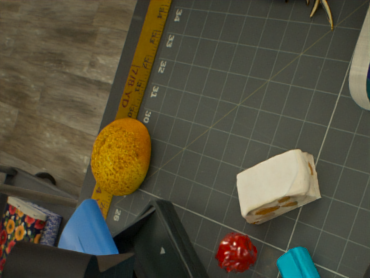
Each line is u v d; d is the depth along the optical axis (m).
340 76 0.526
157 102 0.668
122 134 0.648
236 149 0.590
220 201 0.595
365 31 0.452
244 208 0.539
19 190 1.879
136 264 0.621
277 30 0.575
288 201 0.524
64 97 2.466
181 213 0.626
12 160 2.654
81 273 0.168
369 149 0.501
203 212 0.607
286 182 0.516
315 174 0.529
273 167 0.525
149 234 0.623
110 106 0.718
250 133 0.581
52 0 2.600
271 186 0.524
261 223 0.561
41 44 2.615
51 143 2.486
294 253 0.515
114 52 2.297
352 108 0.516
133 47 0.704
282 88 0.564
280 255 0.544
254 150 0.576
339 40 0.531
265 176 0.529
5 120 2.727
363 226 0.497
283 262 0.517
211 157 0.609
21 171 2.267
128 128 0.651
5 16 2.831
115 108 0.712
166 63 0.666
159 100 0.666
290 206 0.535
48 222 2.078
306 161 0.524
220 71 0.615
